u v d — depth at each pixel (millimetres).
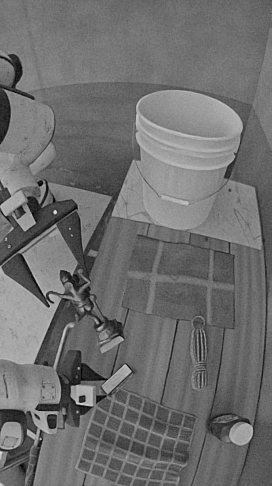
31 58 900
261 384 502
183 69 878
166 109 620
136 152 1463
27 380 303
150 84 1006
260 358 534
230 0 451
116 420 480
